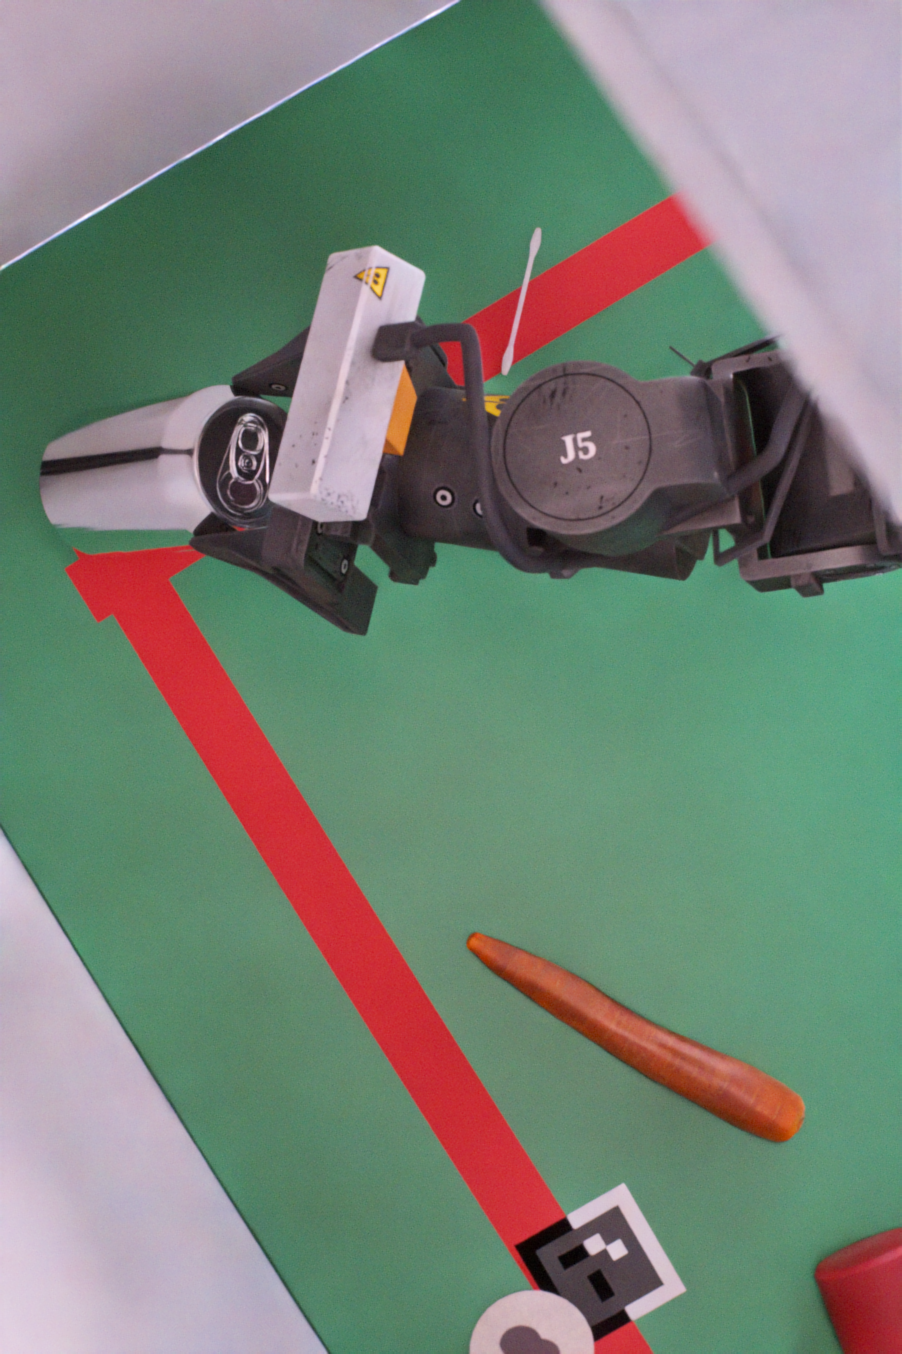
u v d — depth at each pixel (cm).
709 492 71.1
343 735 102.4
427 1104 100.3
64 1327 58.8
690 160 18.1
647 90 18.1
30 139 93.7
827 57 17.6
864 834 101.9
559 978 99.3
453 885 101.6
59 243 105.3
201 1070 100.5
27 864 101.7
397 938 101.3
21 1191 63.7
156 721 102.5
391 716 102.5
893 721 102.6
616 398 70.0
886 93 17.6
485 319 104.8
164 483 86.4
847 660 102.9
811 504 74.5
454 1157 100.0
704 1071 98.1
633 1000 101.0
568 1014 99.1
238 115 104.8
